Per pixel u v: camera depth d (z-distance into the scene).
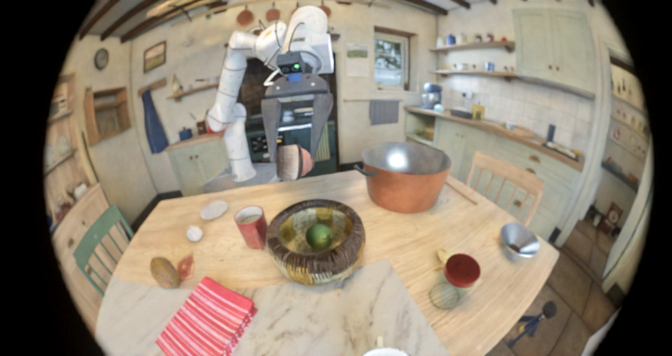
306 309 0.277
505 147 1.131
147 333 0.103
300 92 0.318
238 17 1.260
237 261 0.368
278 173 0.290
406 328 0.234
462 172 1.647
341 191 0.676
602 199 0.747
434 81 2.349
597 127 0.454
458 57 1.852
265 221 0.419
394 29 1.890
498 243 0.377
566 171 0.624
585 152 0.624
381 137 2.462
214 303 0.242
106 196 0.687
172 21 0.945
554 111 0.886
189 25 1.089
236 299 0.260
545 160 0.791
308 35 0.313
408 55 2.317
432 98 2.070
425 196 0.499
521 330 0.453
